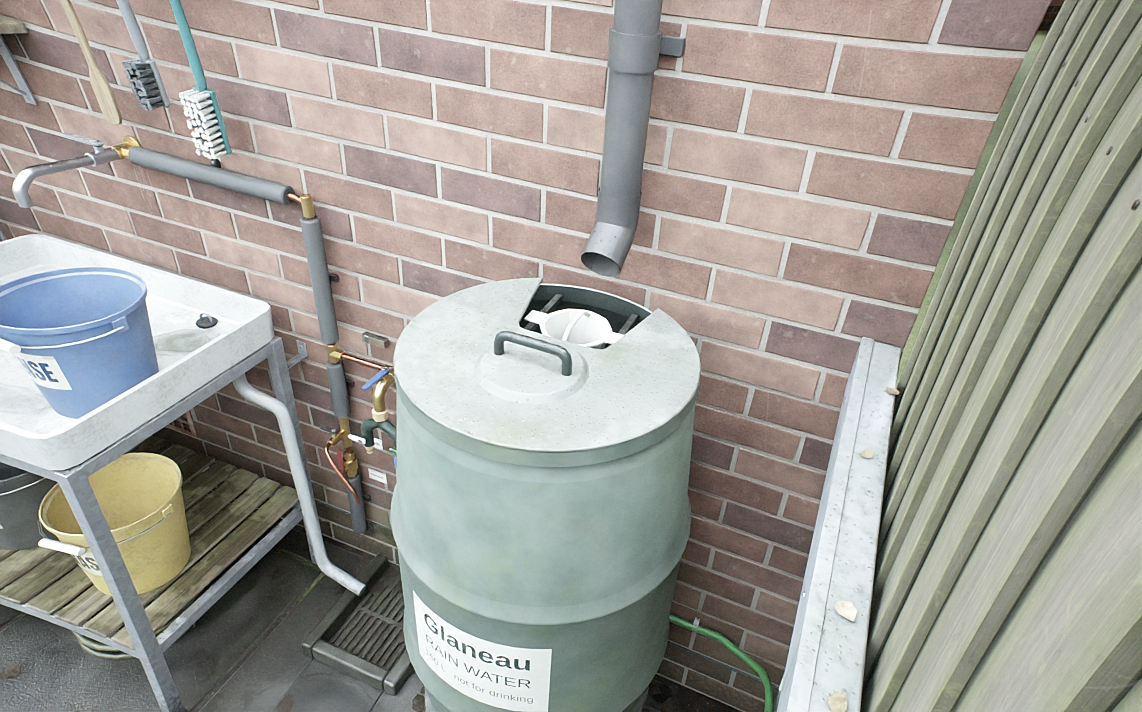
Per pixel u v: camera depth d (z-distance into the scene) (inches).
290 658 77.04
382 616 81.35
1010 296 24.99
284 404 72.65
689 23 43.65
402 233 60.54
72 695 73.72
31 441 51.94
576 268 55.51
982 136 40.71
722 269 50.74
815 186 45.37
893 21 39.61
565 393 39.87
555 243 54.96
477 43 49.57
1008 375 22.49
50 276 58.66
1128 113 19.87
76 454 53.76
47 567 72.41
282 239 66.57
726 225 49.00
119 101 65.68
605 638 45.07
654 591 45.54
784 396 53.94
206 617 80.50
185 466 83.96
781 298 49.97
